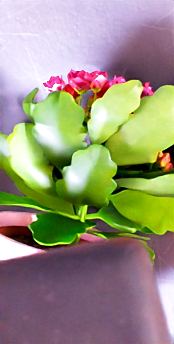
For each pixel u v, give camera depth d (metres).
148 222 0.383
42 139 0.368
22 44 0.432
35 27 0.424
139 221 0.384
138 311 0.074
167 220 0.381
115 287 0.074
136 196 0.377
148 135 0.354
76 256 0.076
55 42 0.422
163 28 0.391
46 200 0.439
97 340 0.073
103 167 0.356
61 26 0.417
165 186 0.356
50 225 0.341
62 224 0.345
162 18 0.389
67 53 0.421
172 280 0.441
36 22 0.423
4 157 0.434
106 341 0.073
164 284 0.445
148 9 0.391
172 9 0.385
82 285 0.075
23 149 0.382
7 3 0.427
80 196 0.368
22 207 0.472
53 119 0.360
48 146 0.368
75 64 0.421
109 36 0.406
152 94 0.370
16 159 0.387
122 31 0.401
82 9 0.407
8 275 0.075
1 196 0.366
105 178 0.358
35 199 0.446
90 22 0.408
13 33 0.432
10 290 0.075
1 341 0.073
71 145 0.363
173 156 0.413
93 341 0.073
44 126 0.363
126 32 0.401
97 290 0.074
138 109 0.352
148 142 0.356
